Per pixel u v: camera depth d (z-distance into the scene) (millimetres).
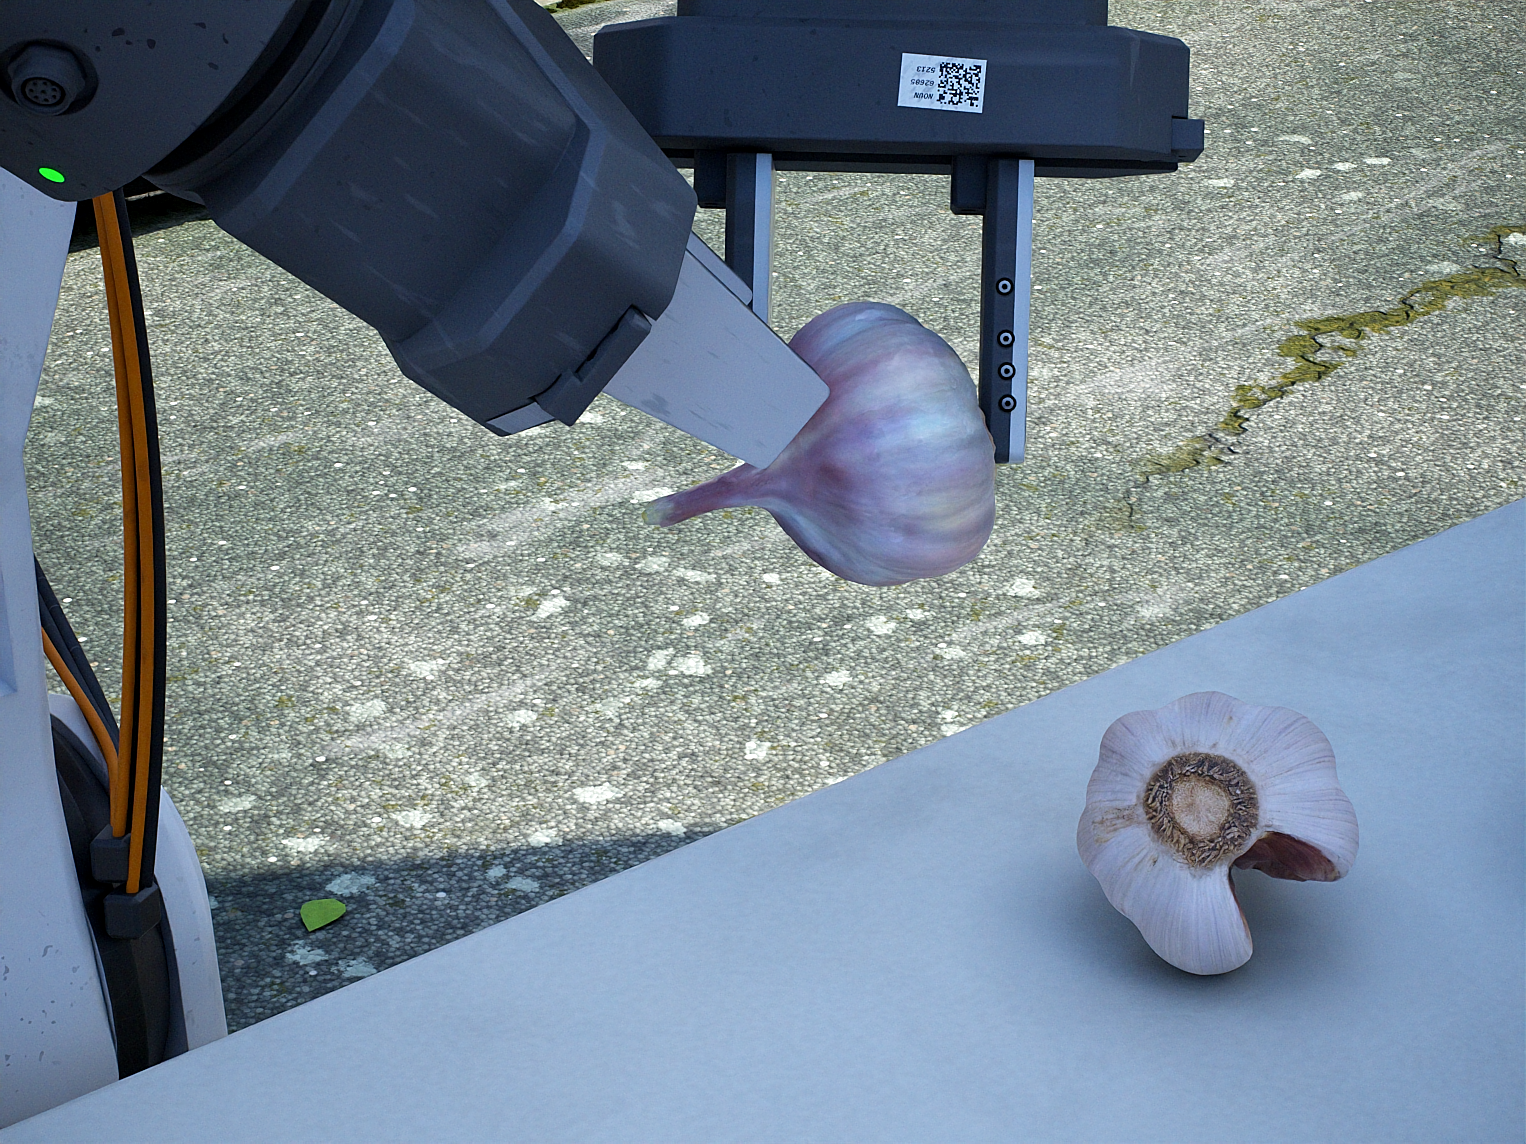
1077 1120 651
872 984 695
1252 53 3717
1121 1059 670
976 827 752
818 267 3133
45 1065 862
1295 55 3707
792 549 2584
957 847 745
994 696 2364
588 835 2197
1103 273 3109
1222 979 695
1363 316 3006
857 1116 653
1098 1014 684
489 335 554
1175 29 3802
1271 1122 650
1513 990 690
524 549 2589
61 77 522
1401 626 839
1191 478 2694
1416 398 2836
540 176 561
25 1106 863
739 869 737
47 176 549
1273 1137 645
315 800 2242
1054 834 749
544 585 2532
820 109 655
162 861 895
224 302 3067
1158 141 662
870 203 3290
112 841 856
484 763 2285
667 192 566
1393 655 825
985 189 674
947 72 654
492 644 2445
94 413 2839
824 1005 688
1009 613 2481
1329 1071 665
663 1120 653
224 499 2679
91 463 2746
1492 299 3039
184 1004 904
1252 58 3701
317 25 548
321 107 544
